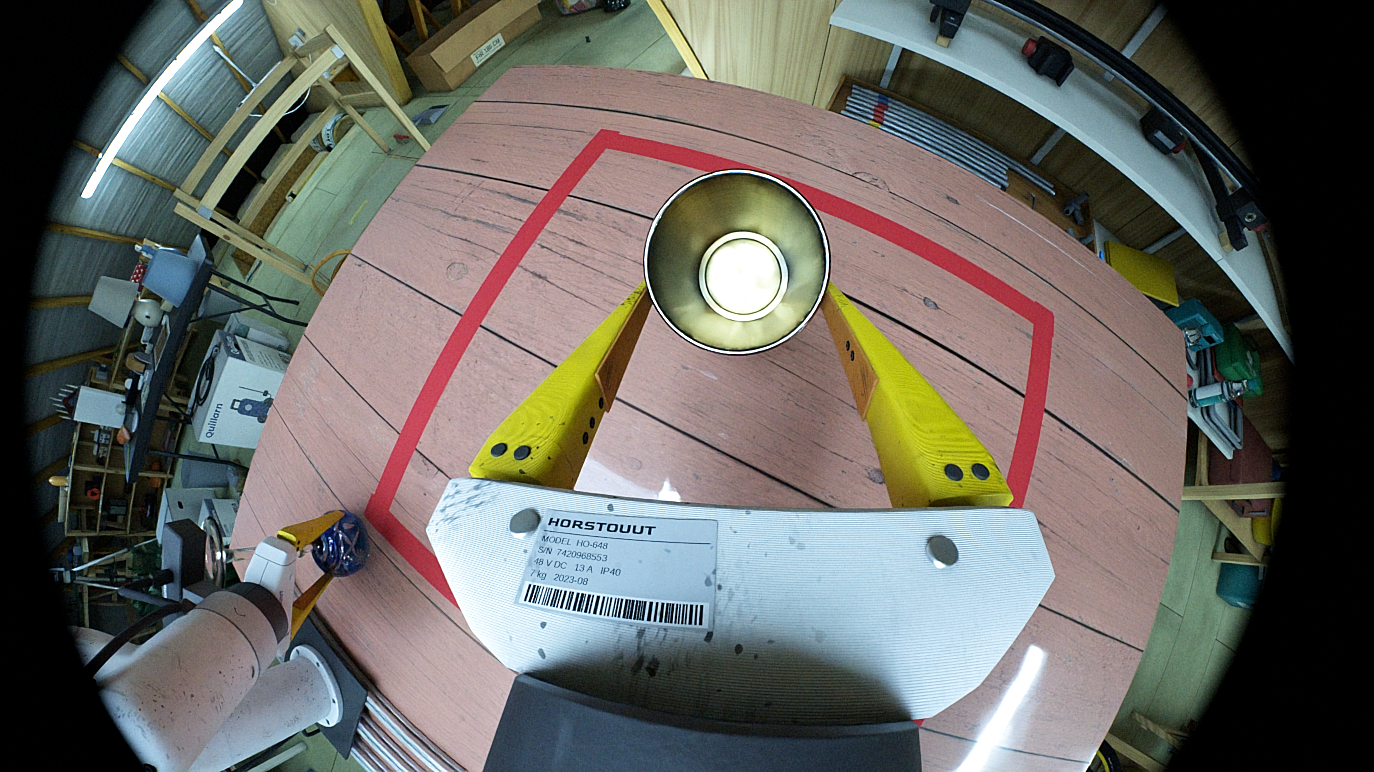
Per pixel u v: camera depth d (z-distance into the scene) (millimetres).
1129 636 177
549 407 94
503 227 419
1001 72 346
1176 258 459
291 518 369
